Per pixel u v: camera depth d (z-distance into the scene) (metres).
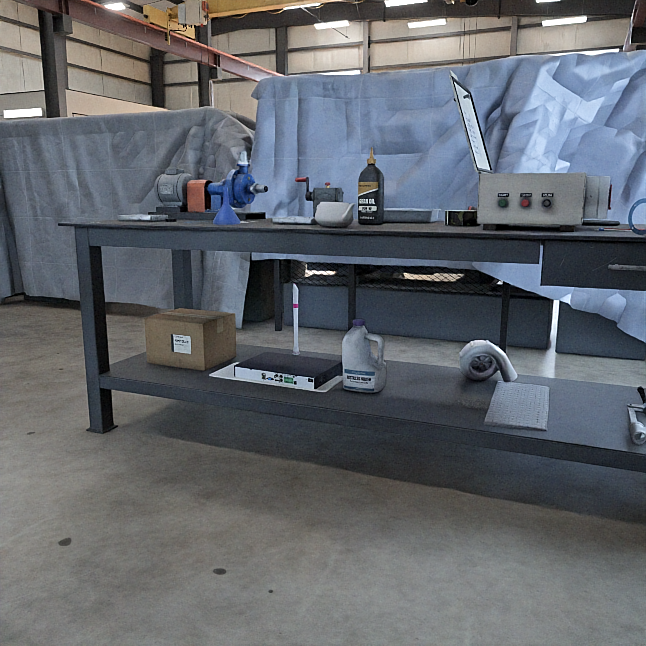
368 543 1.734
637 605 1.472
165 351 2.604
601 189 1.905
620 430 1.899
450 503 1.957
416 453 2.332
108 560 1.655
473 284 4.017
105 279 4.952
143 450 2.362
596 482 2.097
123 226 2.250
